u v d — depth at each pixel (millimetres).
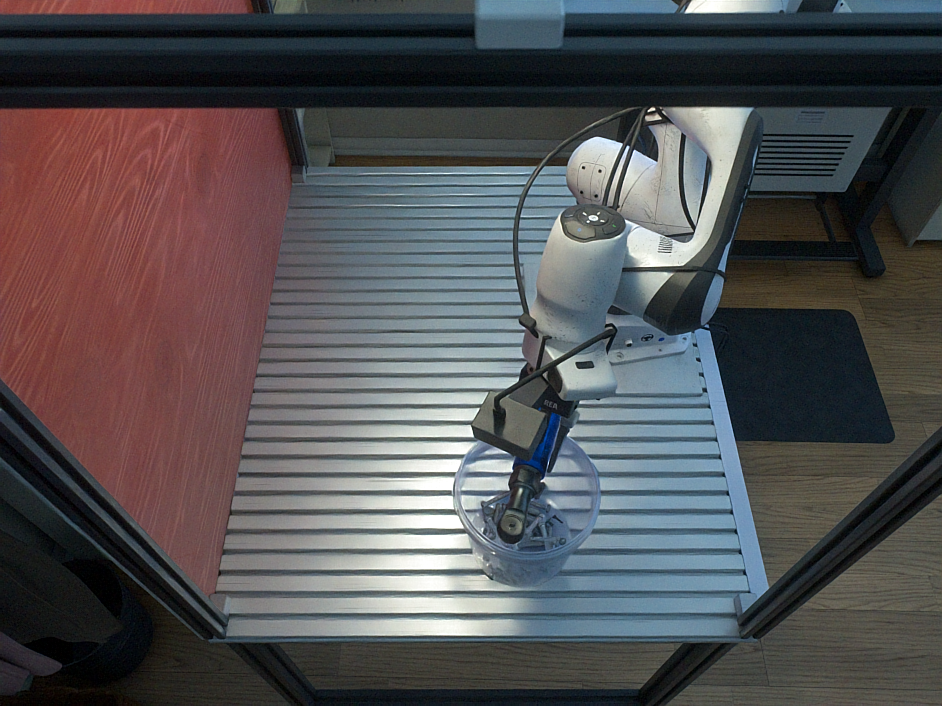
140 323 896
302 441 1320
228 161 1228
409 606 1145
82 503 706
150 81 336
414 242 1586
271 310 1471
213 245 1155
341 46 319
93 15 333
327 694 1673
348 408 1358
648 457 1301
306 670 1909
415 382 1376
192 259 1066
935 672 1903
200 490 1097
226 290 1217
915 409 2341
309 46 319
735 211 817
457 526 1218
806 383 2390
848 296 2599
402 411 1341
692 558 1187
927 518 2137
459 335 1436
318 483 1262
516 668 1911
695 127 836
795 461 2240
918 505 709
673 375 1370
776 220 2807
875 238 2754
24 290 662
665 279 813
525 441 760
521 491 918
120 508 780
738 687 1884
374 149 3008
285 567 1180
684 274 805
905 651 1932
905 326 2525
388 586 1163
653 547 1197
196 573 1081
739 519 1227
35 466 641
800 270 2667
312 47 319
